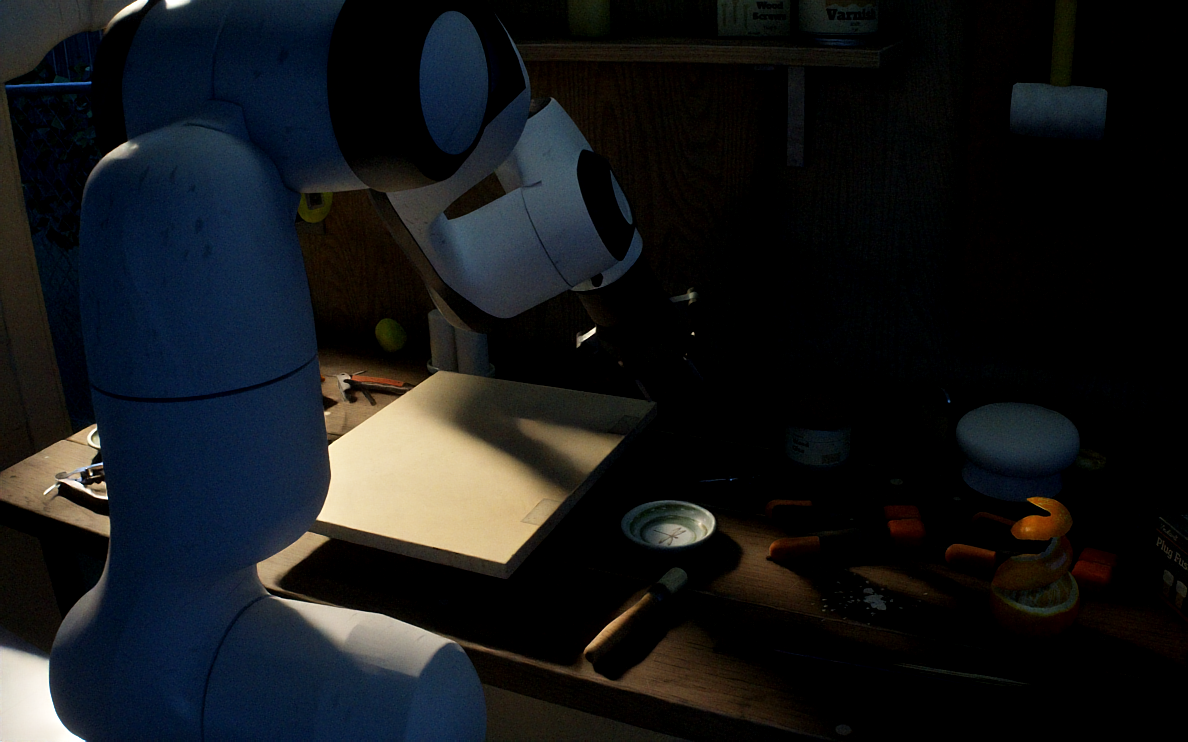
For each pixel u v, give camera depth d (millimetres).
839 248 1313
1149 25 1045
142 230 429
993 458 1099
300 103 470
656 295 1031
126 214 429
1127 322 1163
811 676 866
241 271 447
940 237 1253
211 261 438
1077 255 1163
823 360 1374
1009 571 866
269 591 1020
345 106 462
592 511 1145
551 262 861
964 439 1134
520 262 860
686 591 994
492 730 992
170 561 472
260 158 464
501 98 628
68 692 534
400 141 470
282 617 536
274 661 511
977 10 1120
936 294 1279
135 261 431
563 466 1107
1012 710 805
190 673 512
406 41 458
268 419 468
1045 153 1141
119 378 447
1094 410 1239
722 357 1436
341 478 1096
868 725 804
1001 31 1116
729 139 1326
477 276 862
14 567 1707
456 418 1229
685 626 942
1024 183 1163
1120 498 1113
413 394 1300
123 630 496
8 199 1606
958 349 1290
